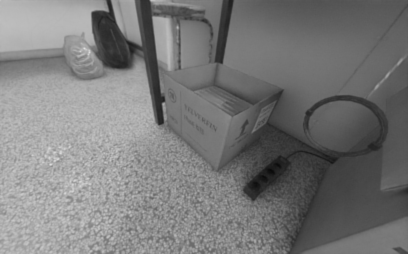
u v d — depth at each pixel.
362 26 0.507
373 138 0.463
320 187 0.585
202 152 0.648
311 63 0.650
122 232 0.439
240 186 0.585
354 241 0.266
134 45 1.478
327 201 0.443
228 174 0.622
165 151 0.685
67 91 1.003
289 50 0.689
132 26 1.582
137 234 0.438
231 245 0.438
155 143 0.717
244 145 0.677
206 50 1.051
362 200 0.304
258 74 0.845
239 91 0.780
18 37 1.271
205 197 0.539
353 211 0.305
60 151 0.634
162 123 0.827
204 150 0.628
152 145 0.706
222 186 0.578
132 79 1.235
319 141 0.756
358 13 0.502
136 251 0.409
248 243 0.446
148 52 0.567
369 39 0.508
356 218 0.283
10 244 0.397
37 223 0.437
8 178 0.529
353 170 0.431
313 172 0.669
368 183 0.324
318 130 0.738
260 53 0.790
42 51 1.402
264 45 0.759
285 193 0.579
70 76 1.176
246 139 0.645
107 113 0.861
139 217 0.472
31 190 0.505
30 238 0.410
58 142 0.670
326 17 0.560
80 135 0.713
